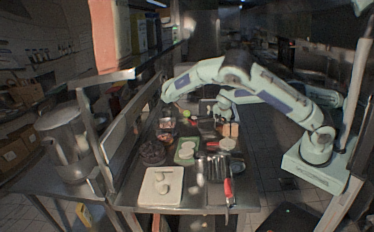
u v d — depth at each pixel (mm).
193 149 1233
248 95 913
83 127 876
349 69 2242
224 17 7940
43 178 969
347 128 804
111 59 571
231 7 7627
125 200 912
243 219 958
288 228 1393
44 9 2970
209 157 956
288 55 2896
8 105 2231
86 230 1403
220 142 1275
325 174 758
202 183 1009
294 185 2134
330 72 2806
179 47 3037
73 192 895
